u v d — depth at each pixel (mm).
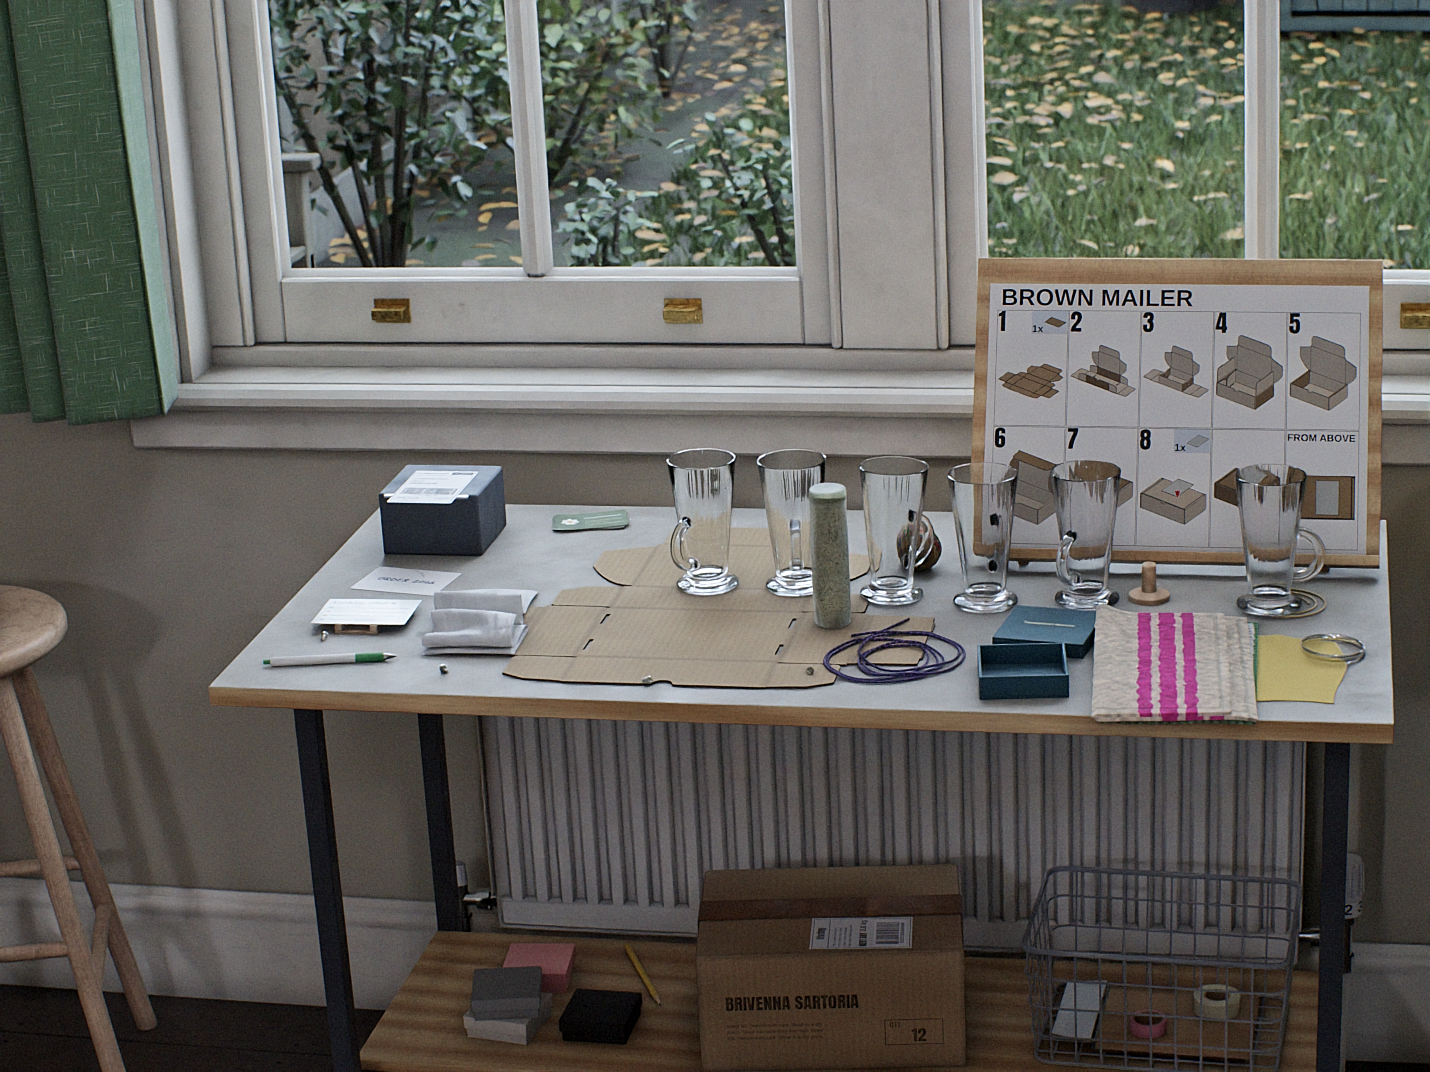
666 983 3476
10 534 3795
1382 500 3405
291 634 3115
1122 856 3519
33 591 3592
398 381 3617
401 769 3790
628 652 3007
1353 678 2846
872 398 3453
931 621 3047
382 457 3649
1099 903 3384
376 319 3660
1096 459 3186
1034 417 3208
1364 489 3122
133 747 3863
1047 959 3350
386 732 3777
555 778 3640
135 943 3945
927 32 3409
